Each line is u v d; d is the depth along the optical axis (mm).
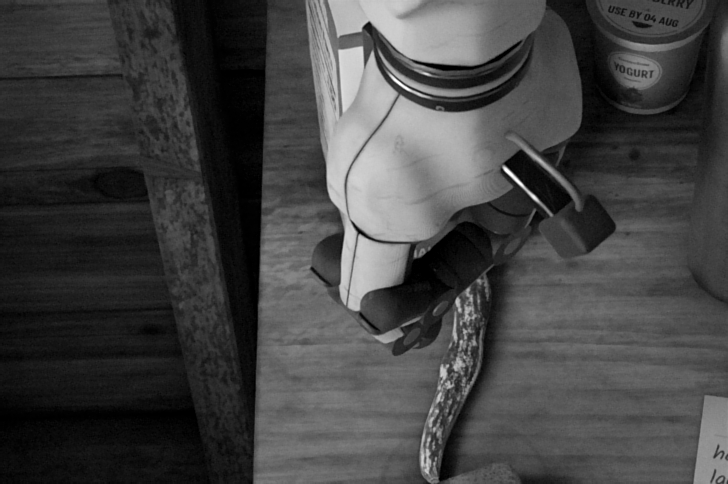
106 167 1629
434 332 901
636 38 1083
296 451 1017
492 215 835
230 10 1484
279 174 1124
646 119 1141
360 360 1049
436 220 769
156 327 1817
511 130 751
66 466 1901
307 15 1036
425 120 736
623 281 1074
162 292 1775
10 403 1916
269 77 1167
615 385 1035
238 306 1613
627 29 1087
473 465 1009
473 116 735
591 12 1095
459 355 1037
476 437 1019
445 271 838
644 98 1126
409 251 807
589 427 1021
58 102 1563
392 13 655
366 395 1036
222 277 1510
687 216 1099
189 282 1512
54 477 1894
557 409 1028
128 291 1772
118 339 1831
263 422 1028
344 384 1040
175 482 1887
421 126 738
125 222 1691
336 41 931
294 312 1068
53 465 1902
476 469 981
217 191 1481
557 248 755
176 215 1444
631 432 1018
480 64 711
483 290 1062
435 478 998
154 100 1342
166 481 1888
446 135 739
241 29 1501
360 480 1006
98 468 1899
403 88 725
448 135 739
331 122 1024
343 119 756
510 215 833
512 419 1025
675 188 1111
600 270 1079
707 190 1004
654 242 1089
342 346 1054
